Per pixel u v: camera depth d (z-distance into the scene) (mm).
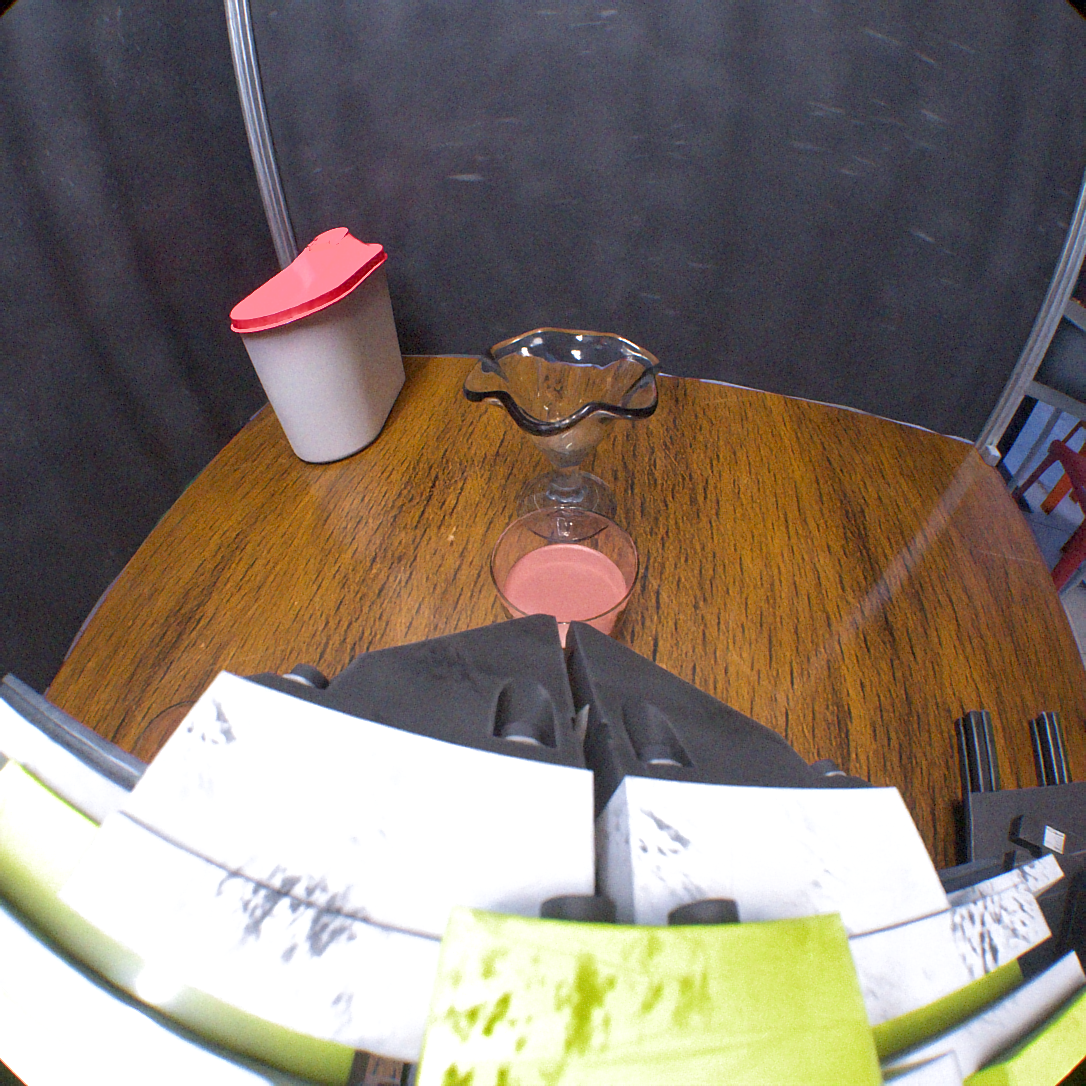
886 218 300
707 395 475
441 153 367
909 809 195
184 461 412
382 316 419
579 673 85
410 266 470
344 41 268
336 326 338
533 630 95
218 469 433
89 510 298
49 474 251
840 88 224
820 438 425
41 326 211
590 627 108
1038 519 1280
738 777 51
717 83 260
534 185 376
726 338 455
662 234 391
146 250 288
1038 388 434
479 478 397
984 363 355
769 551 332
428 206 414
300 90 310
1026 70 116
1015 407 351
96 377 280
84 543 298
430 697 56
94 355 272
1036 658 240
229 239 380
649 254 411
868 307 374
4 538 215
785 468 394
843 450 412
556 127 328
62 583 277
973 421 412
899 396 428
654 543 342
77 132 159
